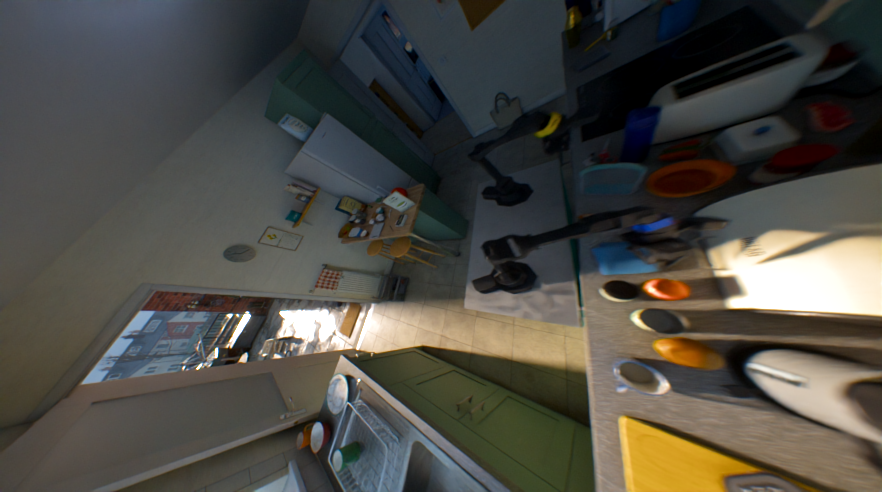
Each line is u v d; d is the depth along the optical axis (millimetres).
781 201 393
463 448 664
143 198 1289
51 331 1040
